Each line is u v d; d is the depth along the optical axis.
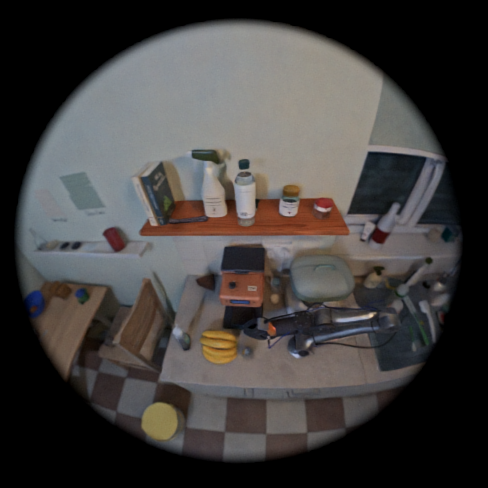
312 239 0.957
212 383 0.791
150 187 0.611
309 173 0.730
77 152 0.702
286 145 0.664
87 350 1.705
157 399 1.420
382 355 0.810
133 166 0.745
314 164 0.704
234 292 0.782
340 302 1.031
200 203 0.816
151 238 1.027
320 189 0.774
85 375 1.525
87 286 1.388
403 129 0.628
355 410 1.264
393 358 0.793
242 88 0.550
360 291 1.068
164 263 1.173
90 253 0.972
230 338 0.860
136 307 1.033
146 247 1.023
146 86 0.548
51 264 1.288
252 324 0.772
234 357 0.847
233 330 0.961
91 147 0.689
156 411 1.172
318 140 0.643
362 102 0.544
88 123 0.624
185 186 0.800
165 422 1.121
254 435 1.222
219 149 0.688
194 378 0.807
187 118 0.618
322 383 0.760
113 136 0.661
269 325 0.659
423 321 0.895
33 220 0.979
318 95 0.547
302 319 0.672
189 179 0.777
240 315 0.971
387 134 0.653
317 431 1.197
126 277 1.314
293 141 0.653
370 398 1.308
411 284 1.034
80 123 0.621
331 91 0.534
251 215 0.654
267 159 0.704
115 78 0.524
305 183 0.761
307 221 0.690
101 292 1.346
